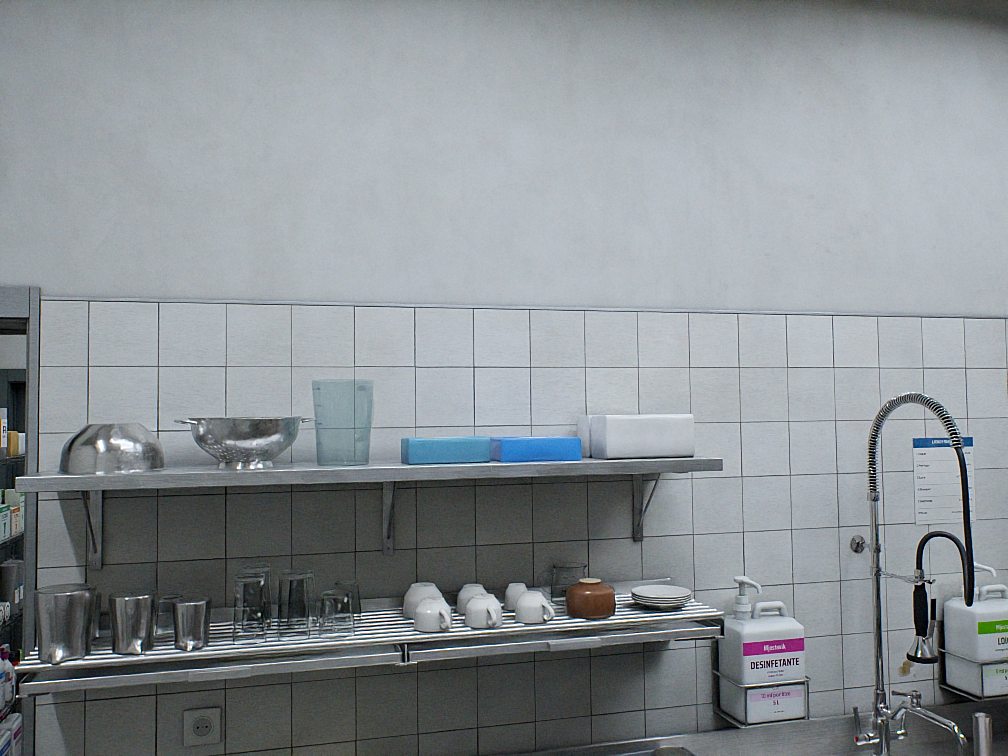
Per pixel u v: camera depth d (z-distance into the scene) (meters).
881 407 2.376
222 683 2.040
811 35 2.541
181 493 2.037
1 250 1.972
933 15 2.655
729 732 2.344
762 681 2.236
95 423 1.997
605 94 2.367
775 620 2.283
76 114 2.026
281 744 2.067
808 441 2.466
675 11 2.433
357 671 2.120
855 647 2.473
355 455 2.143
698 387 2.387
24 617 1.949
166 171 2.070
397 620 2.015
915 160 2.613
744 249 2.452
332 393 2.136
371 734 2.121
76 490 1.708
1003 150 2.697
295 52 2.161
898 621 2.512
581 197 2.335
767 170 2.483
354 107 2.192
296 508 2.102
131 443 1.796
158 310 2.044
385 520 2.148
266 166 2.130
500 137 2.285
